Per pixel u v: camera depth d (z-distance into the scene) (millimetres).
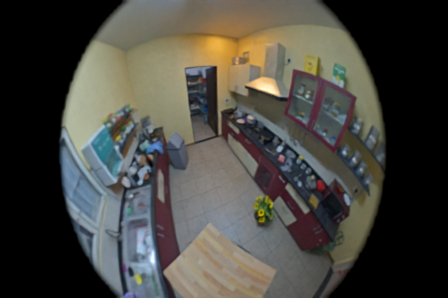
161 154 1772
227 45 1836
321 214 688
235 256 556
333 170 791
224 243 639
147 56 1201
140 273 307
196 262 508
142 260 495
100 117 527
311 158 1177
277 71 1172
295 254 915
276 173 1419
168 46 1317
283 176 1282
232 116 2492
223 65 2152
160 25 683
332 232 457
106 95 593
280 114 1616
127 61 967
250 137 1869
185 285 346
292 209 1153
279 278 694
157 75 1590
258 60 1600
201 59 1848
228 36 1678
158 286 286
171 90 1966
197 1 421
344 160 516
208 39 1586
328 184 879
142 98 1671
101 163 437
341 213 443
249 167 2194
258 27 1038
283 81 1301
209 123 3890
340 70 297
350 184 486
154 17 435
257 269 455
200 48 1666
